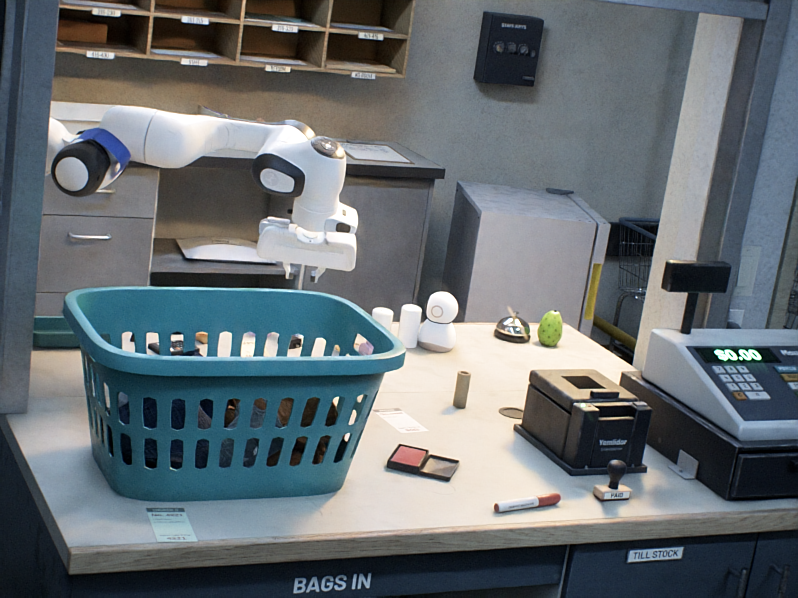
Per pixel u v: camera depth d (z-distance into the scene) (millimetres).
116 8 5039
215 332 2680
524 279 5255
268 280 5712
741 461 2717
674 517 2645
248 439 2444
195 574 2344
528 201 5426
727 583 2763
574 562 2607
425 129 5889
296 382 2402
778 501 2786
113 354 2282
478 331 3565
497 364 3343
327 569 2437
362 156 5441
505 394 3155
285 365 2358
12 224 2581
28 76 2514
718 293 3216
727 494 2750
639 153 6307
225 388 2358
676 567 2702
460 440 2864
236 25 5223
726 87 3171
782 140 3262
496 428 2953
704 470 2811
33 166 2564
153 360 2279
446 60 5834
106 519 2329
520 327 3515
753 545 2759
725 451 2755
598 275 5288
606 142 6228
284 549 2350
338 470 2529
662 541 2670
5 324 2629
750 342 3006
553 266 5255
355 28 5439
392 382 3130
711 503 2732
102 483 2454
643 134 6286
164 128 3008
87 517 2327
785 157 3279
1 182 2633
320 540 2370
